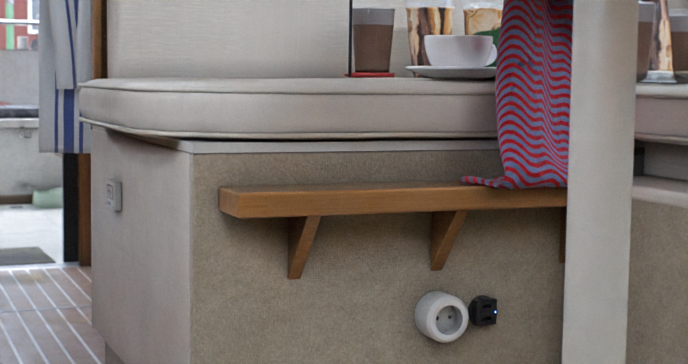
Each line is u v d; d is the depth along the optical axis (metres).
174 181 1.417
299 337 1.407
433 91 1.436
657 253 1.390
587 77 1.031
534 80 1.443
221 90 1.346
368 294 1.439
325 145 1.397
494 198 1.401
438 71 1.540
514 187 1.383
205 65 1.895
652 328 1.402
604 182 1.032
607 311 1.044
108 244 1.824
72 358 2.669
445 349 1.491
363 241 1.430
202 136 1.356
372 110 1.404
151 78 1.700
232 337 1.372
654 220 1.394
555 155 1.440
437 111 1.439
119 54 1.844
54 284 3.594
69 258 3.957
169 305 1.455
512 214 1.513
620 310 1.049
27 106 5.779
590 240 1.040
